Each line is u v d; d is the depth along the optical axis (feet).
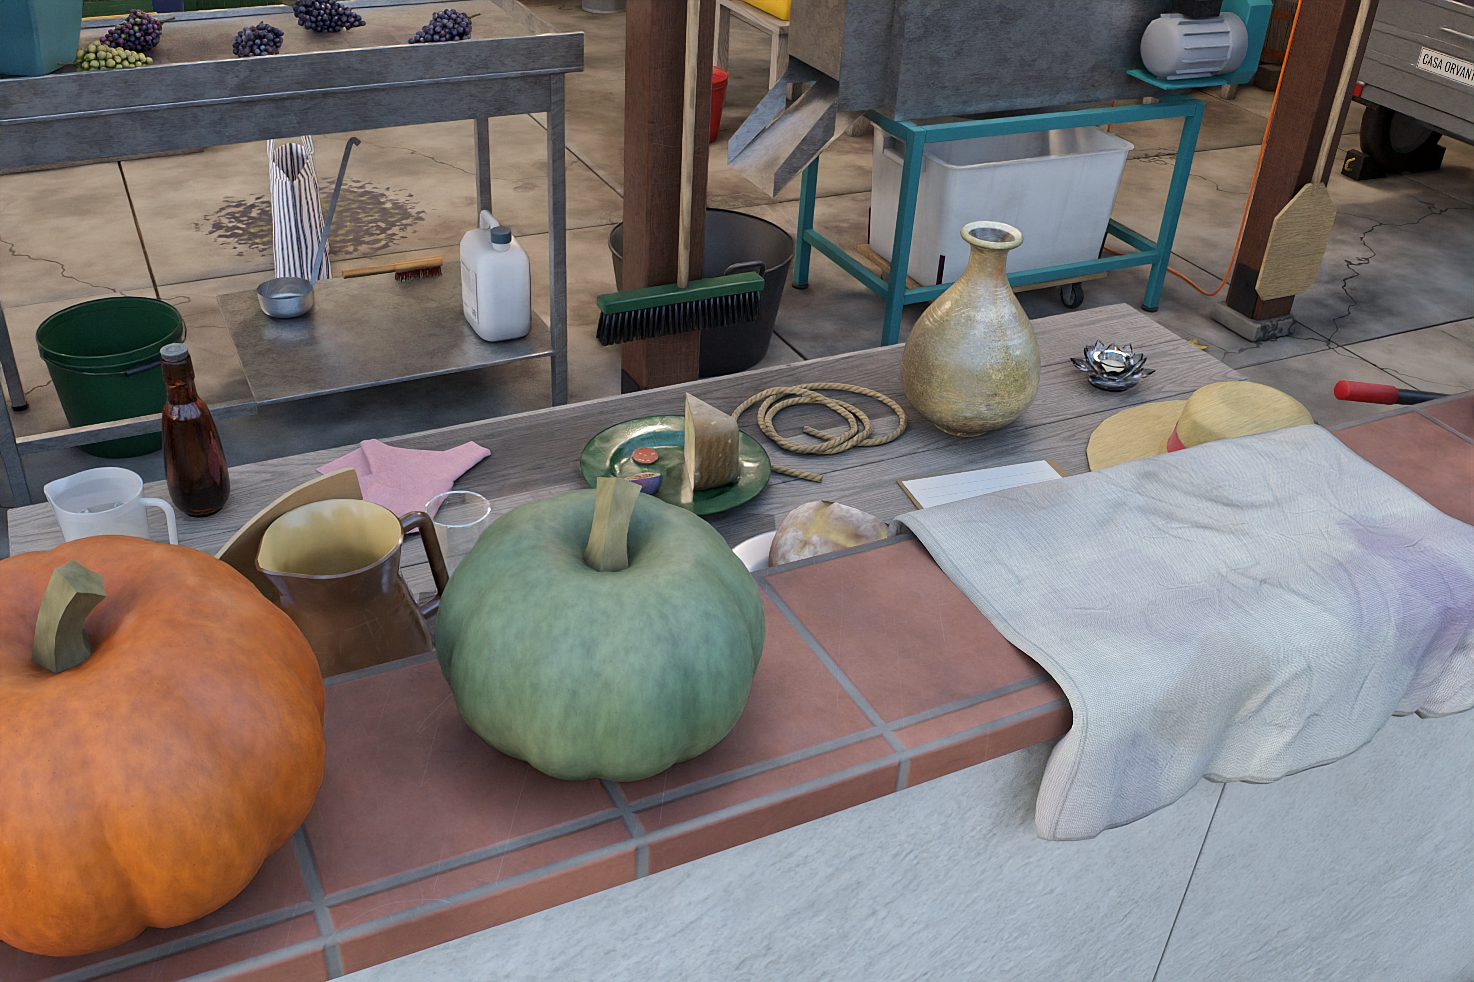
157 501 4.640
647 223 9.252
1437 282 14.349
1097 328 7.023
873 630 3.461
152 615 2.400
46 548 4.934
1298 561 3.784
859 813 3.281
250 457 10.125
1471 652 3.887
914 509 5.463
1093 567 3.722
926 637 3.447
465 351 10.252
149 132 8.217
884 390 6.315
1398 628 3.653
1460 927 5.792
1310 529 3.931
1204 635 3.443
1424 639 3.741
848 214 15.025
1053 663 3.319
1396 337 13.067
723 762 3.029
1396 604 3.655
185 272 12.875
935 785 3.364
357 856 2.741
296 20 9.882
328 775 2.928
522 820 2.850
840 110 10.975
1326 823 4.553
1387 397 8.045
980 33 10.975
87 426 9.054
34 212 13.988
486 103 9.093
